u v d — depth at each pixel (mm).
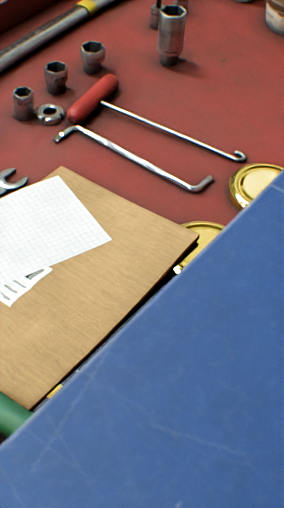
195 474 77
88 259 689
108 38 936
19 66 889
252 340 89
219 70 904
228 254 97
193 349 88
